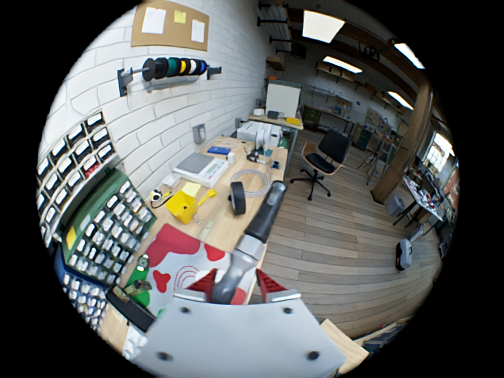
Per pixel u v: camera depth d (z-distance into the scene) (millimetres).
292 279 981
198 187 551
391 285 591
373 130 3259
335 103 3527
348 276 911
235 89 980
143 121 360
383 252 1007
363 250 1108
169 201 413
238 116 1260
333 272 982
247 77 1103
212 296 111
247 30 628
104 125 149
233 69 802
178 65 297
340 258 1089
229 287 122
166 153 550
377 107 2689
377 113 2825
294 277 995
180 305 57
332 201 1727
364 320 425
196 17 211
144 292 216
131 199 289
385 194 1558
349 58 2008
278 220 1479
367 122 3334
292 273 1027
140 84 263
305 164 2399
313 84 3406
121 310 113
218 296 111
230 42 570
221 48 539
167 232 387
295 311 57
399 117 2242
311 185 1960
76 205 144
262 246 159
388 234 1200
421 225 790
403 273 608
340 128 4094
